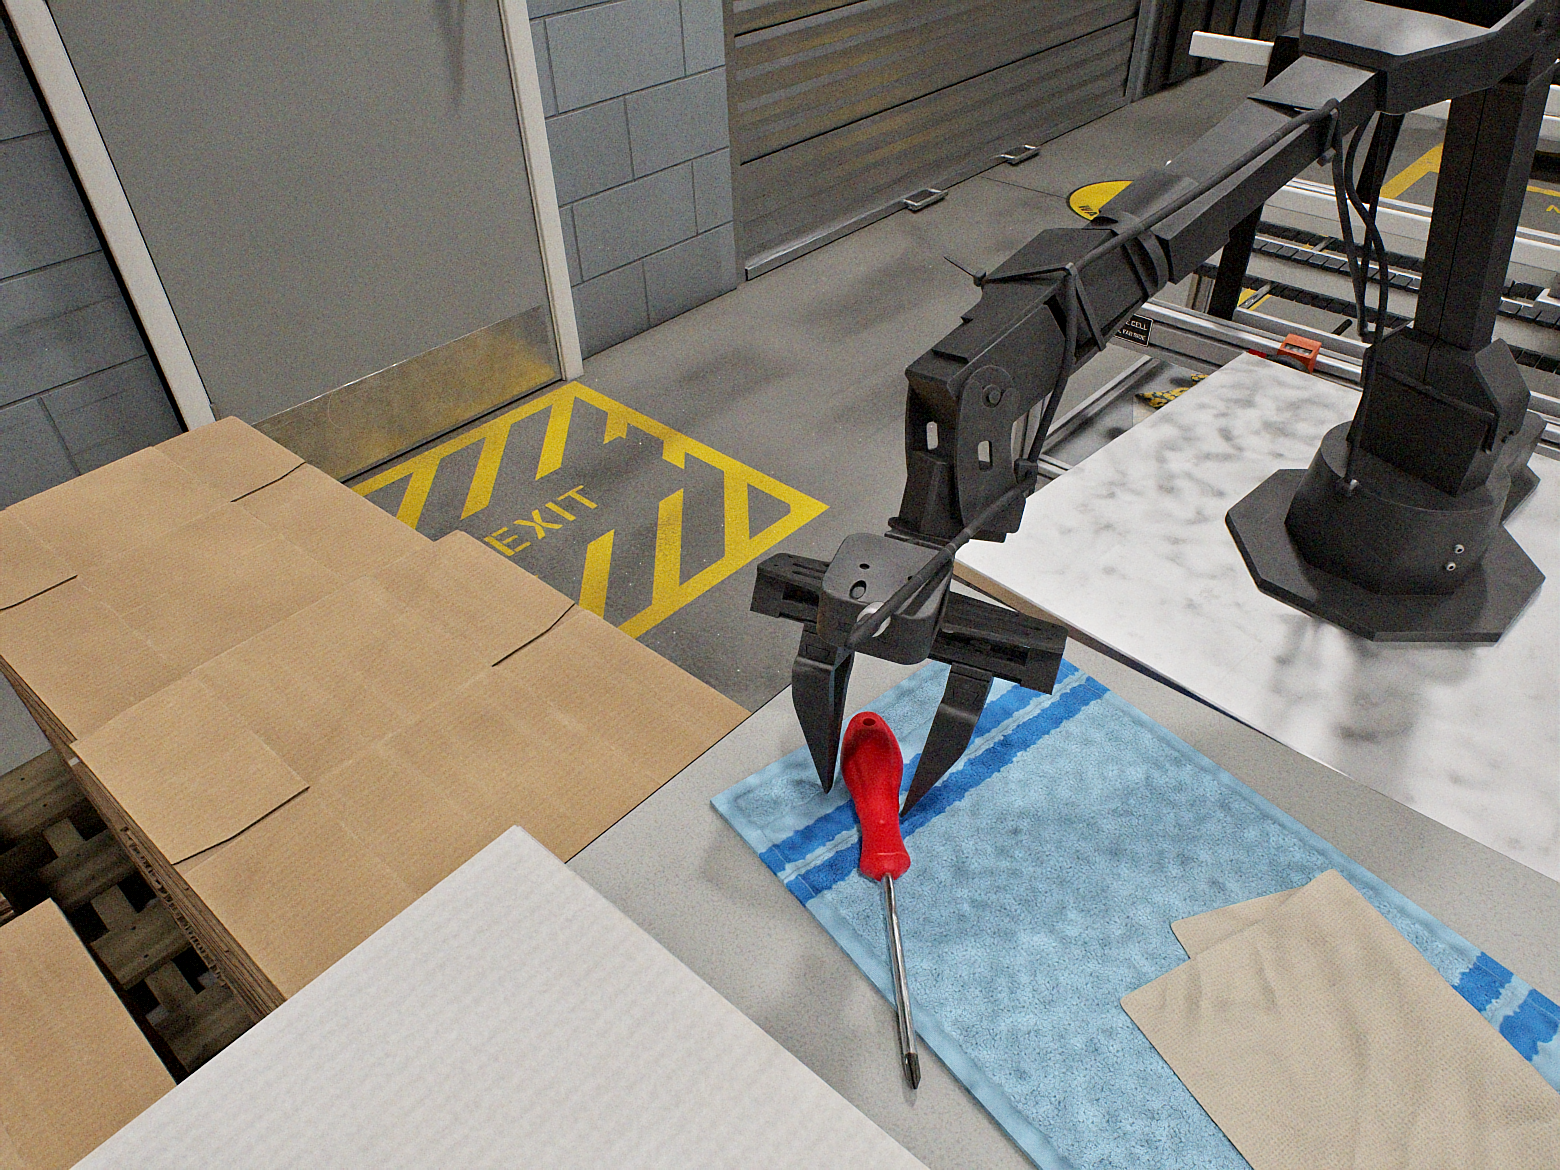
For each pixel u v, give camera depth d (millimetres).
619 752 950
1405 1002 459
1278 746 596
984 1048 463
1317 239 1971
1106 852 539
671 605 2060
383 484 2406
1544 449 1418
